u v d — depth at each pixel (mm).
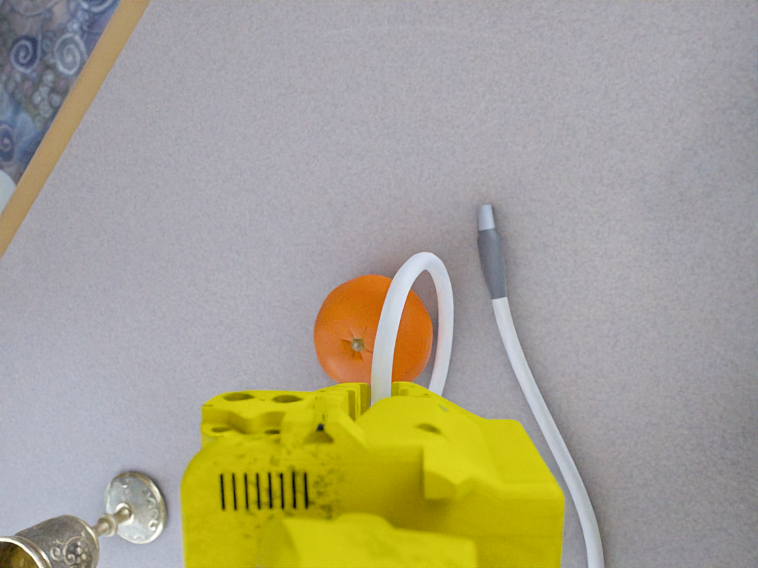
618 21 245
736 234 240
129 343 342
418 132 276
